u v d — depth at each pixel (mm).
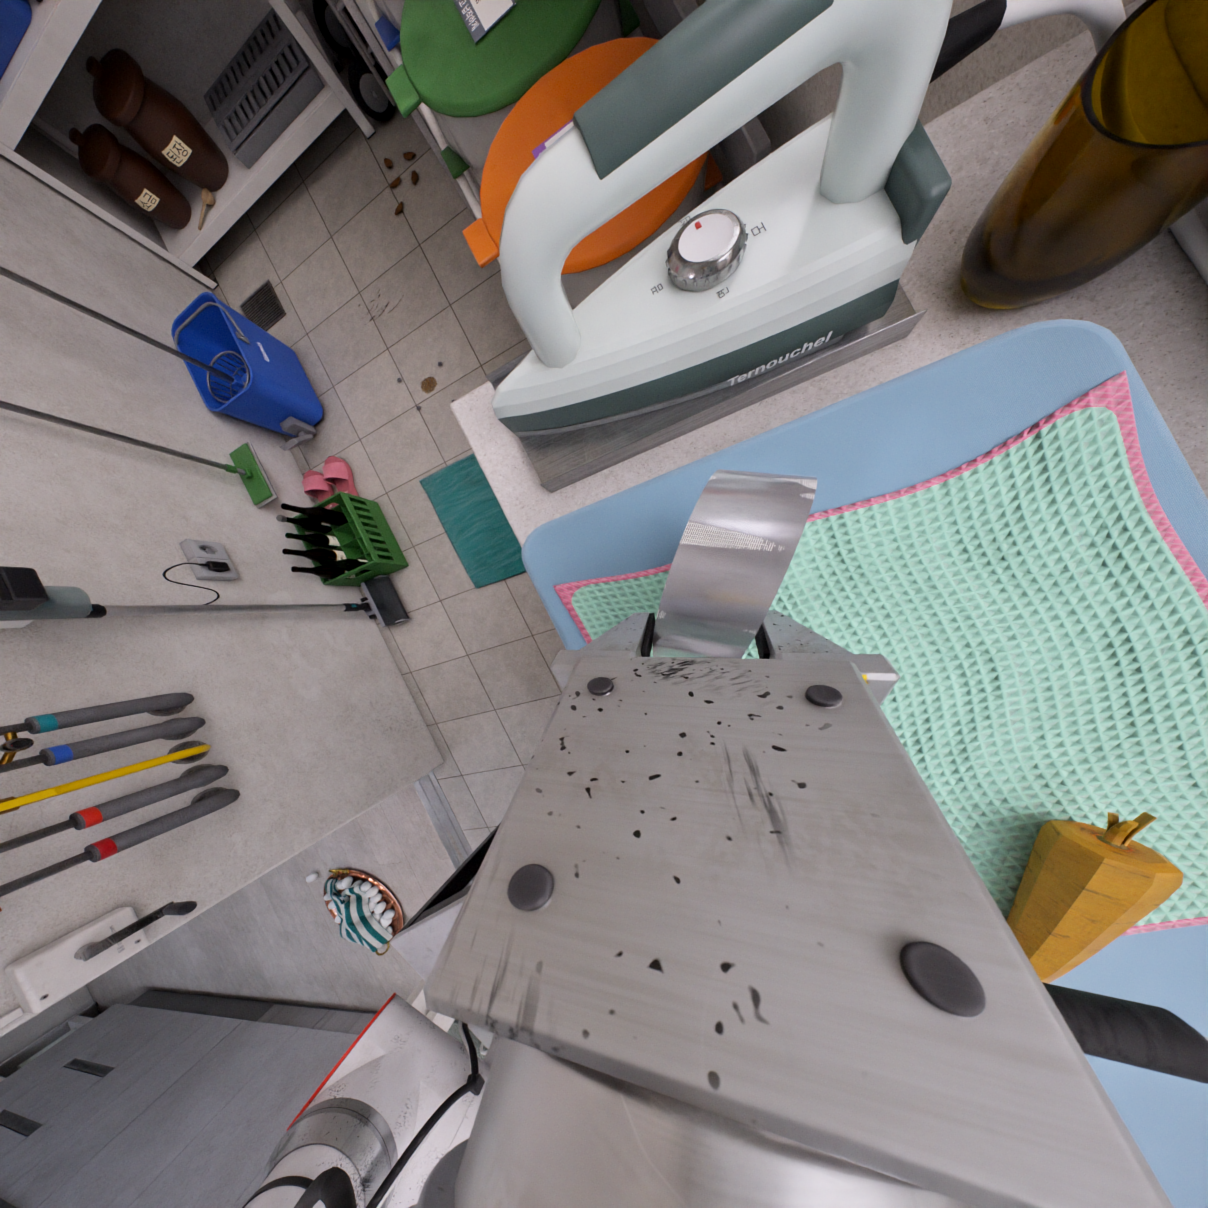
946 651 171
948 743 175
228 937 2089
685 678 79
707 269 175
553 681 1265
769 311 187
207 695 915
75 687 741
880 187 160
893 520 170
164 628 901
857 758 57
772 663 79
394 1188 301
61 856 644
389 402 1315
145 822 742
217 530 1108
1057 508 153
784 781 55
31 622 730
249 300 1441
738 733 64
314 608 1201
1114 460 146
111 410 1009
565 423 260
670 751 63
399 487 1349
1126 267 189
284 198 1335
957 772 175
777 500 101
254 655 1044
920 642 173
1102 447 146
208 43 1116
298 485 1441
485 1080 377
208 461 1117
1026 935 161
